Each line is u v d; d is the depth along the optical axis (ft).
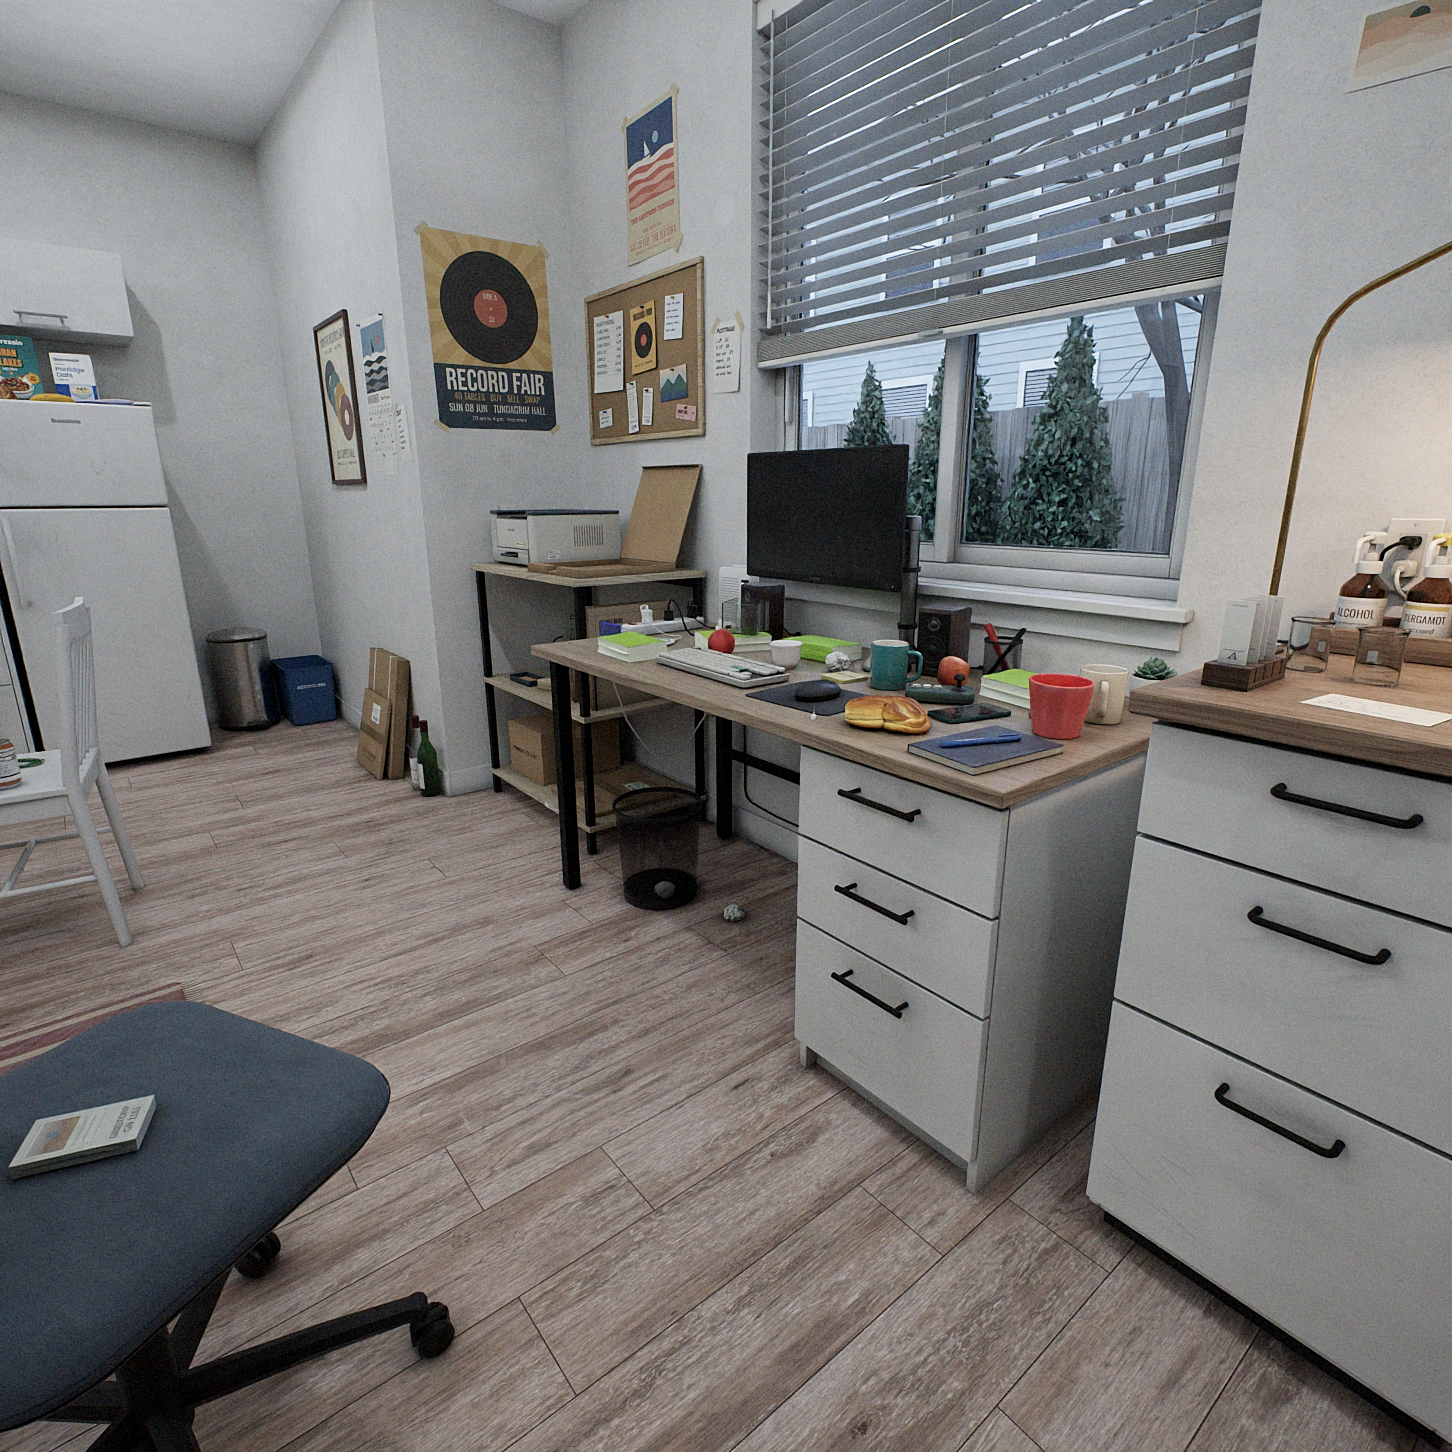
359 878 8.316
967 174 5.990
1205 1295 3.978
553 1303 3.946
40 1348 2.157
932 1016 4.478
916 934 4.468
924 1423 3.434
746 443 8.210
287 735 13.252
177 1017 3.493
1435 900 2.877
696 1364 3.668
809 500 6.653
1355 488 4.458
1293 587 4.761
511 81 9.289
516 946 7.059
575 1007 6.219
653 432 9.347
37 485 10.427
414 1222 4.386
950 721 4.903
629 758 11.013
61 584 10.775
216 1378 3.221
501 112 9.290
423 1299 3.656
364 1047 5.776
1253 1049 3.443
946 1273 4.093
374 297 9.702
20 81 10.717
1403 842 2.920
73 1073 3.164
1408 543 4.182
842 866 4.838
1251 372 4.743
